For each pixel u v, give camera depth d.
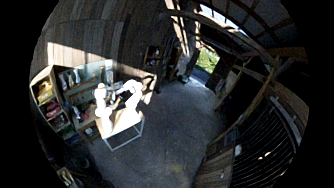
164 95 3.967
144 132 2.197
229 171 0.742
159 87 4.374
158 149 1.911
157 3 1.387
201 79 8.004
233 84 3.377
